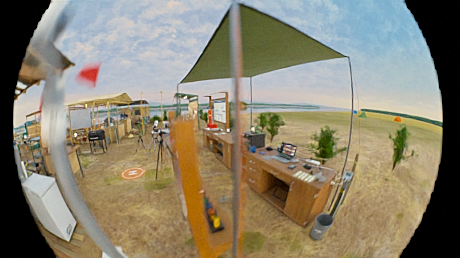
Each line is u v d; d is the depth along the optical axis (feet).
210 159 13.669
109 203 5.090
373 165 7.689
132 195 6.566
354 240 2.317
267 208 6.281
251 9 1.624
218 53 3.695
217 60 4.373
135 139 21.210
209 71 5.885
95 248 1.732
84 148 13.251
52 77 0.194
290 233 4.267
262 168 7.055
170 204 6.490
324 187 4.196
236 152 1.623
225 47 3.278
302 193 4.588
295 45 3.216
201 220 1.556
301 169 5.476
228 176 10.165
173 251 3.425
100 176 7.605
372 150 11.170
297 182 4.877
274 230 4.650
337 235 3.146
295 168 5.654
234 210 1.772
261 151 8.334
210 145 16.512
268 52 3.814
